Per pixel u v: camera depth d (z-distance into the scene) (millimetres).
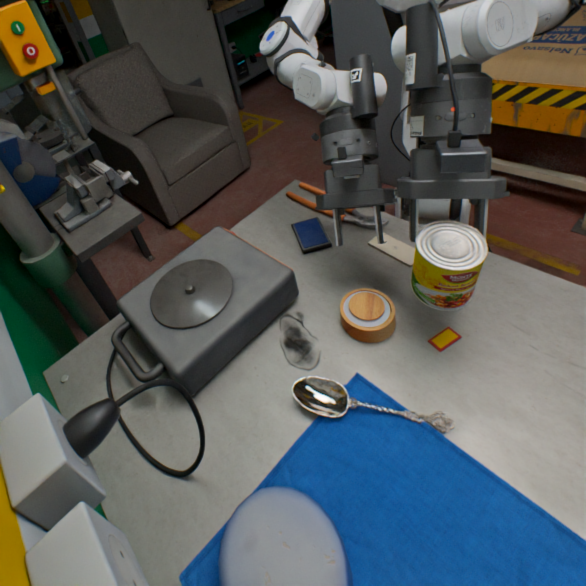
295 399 569
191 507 497
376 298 621
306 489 479
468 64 462
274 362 623
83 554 268
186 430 575
